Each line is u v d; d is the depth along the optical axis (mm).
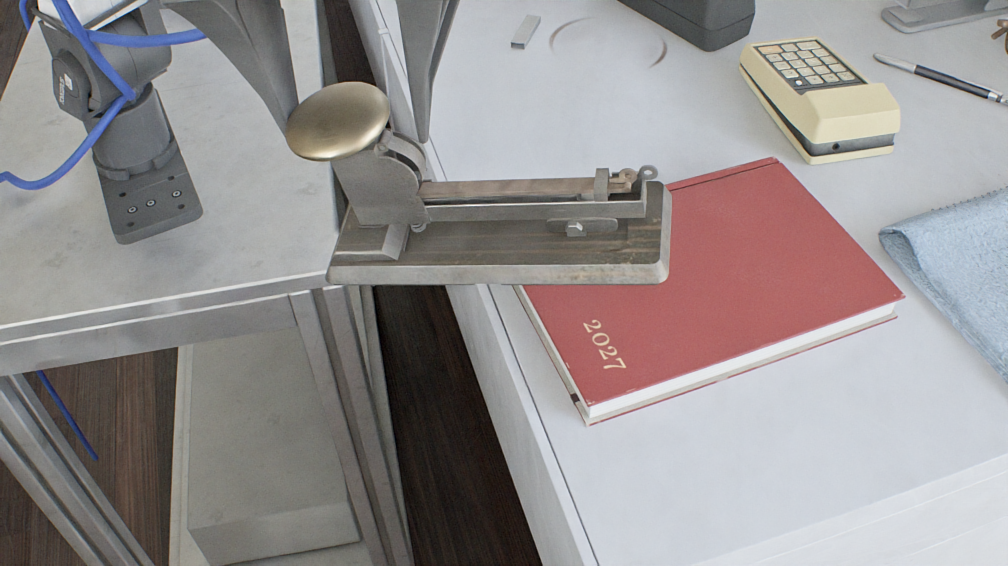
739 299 507
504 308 535
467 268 424
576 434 469
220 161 708
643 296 511
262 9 375
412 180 406
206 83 794
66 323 595
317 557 1075
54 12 567
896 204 593
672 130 658
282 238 639
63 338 607
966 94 689
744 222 554
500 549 1238
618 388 464
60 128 754
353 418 748
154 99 668
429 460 1350
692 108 678
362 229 443
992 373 486
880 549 485
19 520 1277
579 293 514
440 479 1324
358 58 2184
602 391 463
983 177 612
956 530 510
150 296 601
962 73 711
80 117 625
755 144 644
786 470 447
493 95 697
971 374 486
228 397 1130
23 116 772
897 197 598
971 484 460
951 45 744
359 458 791
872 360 497
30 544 1248
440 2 338
